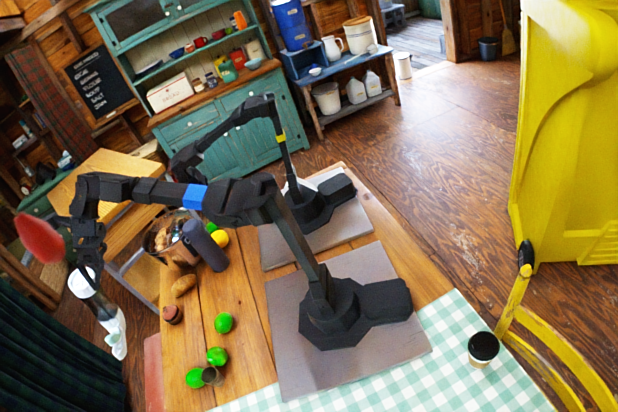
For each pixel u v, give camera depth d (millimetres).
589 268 1339
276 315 861
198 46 2301
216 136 877
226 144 2639
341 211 1089
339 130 3041
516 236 1557
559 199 1023
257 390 728
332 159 2713
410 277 844
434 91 3110
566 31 671
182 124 2392
